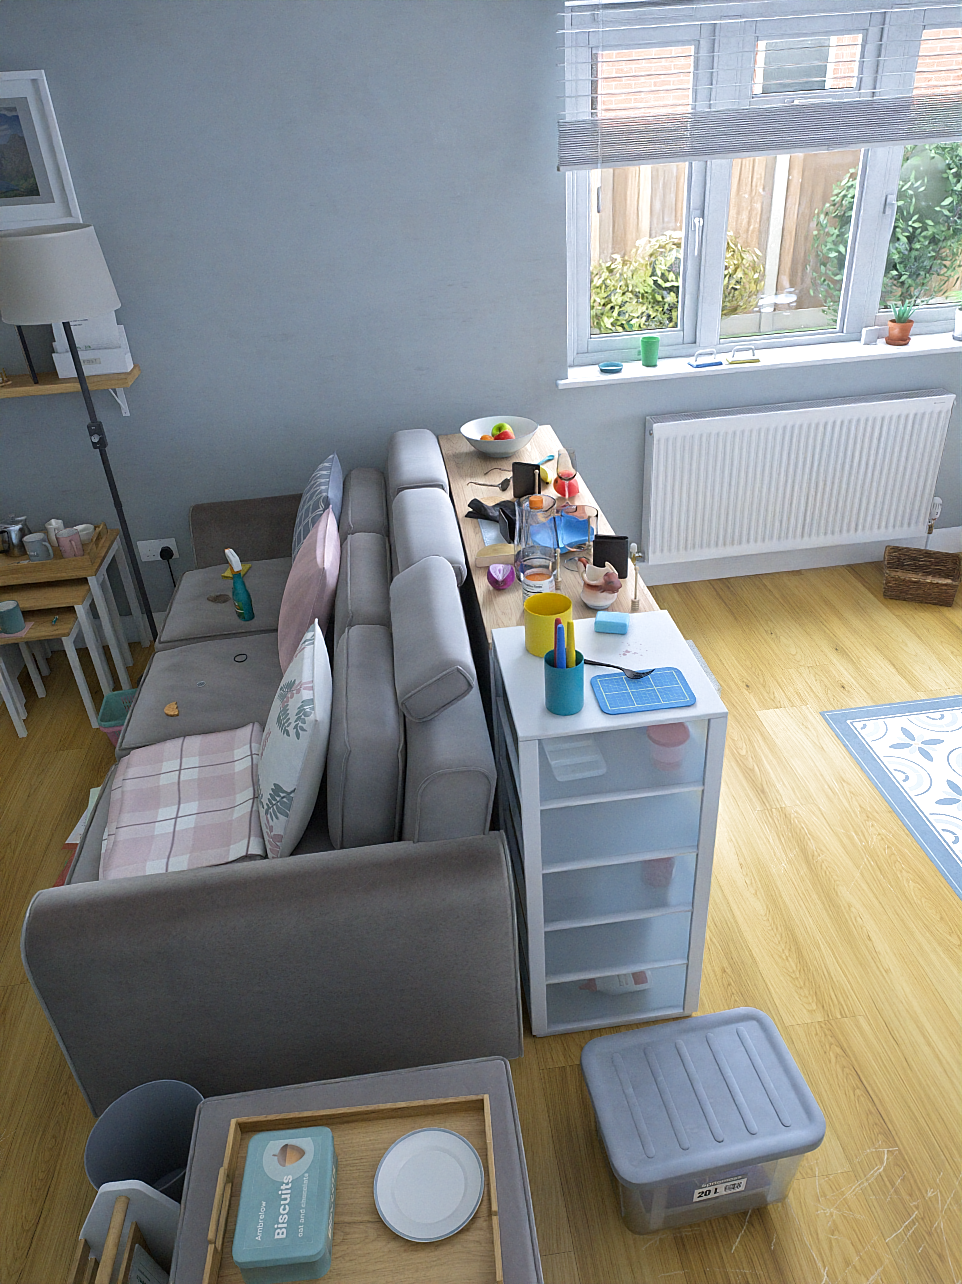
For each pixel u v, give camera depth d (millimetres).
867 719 3030
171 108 2850
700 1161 1586
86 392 2917
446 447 3224
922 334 3679
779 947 2264
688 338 3599
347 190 3025
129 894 1718
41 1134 1961
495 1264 1262
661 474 3537
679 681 1740
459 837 1796
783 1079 1710
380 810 1881
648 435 3509
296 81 2852
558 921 1909
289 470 3491
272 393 3335
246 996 1766
